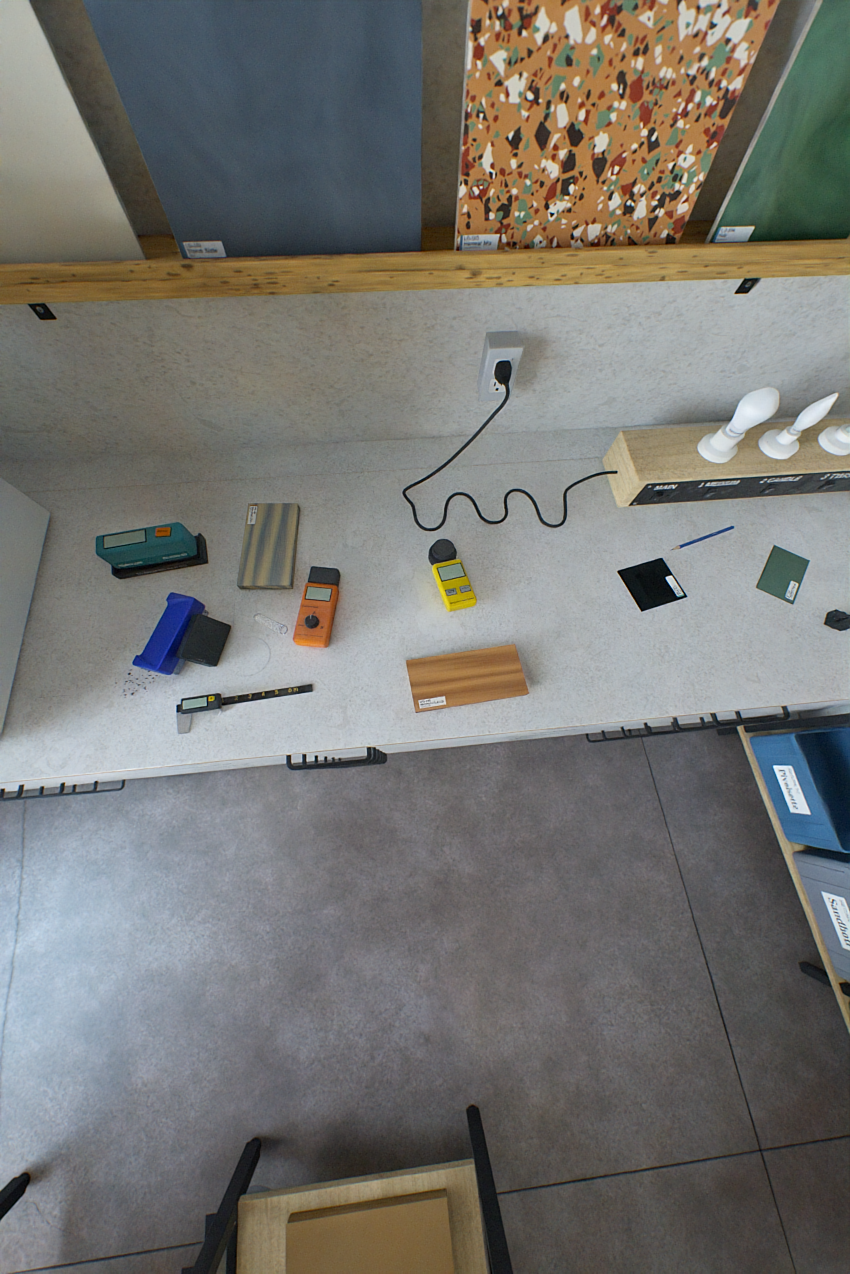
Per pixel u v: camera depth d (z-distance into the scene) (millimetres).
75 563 792
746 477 802
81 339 655
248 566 778
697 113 449
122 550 717
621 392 857
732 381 858
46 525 800
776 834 1396
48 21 385
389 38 390
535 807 1518
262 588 779
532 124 444
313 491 863
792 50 445
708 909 1421
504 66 410
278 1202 1025
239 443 887
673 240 543
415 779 1540
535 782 1548
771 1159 1209
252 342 686
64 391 736
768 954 1381
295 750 686
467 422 893
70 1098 1214
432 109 460
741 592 808
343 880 1422
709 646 768
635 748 1600
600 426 943
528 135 451
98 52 404
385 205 489
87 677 718
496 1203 952
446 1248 984
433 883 1426
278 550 791
